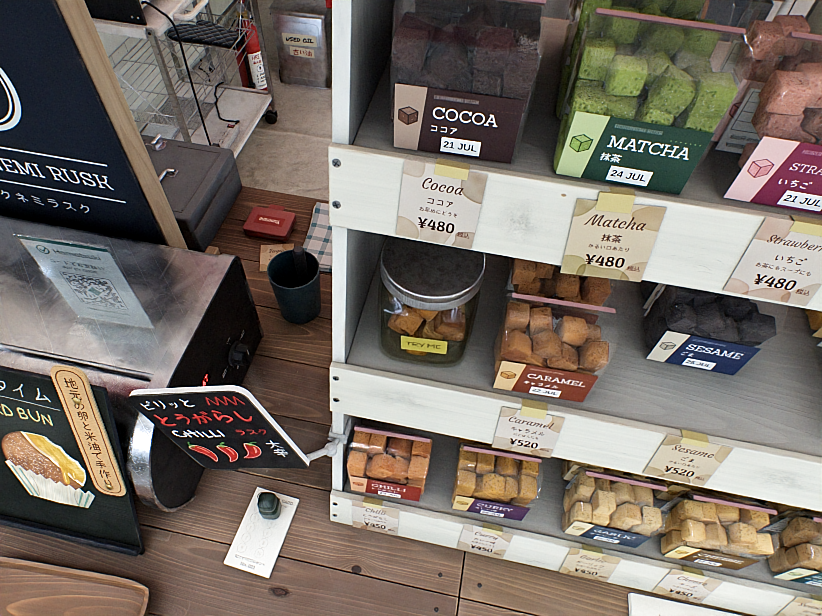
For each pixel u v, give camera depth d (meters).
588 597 0.627
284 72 2.513
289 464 0.533
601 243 0.368
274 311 0.848
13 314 0.599
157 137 0.924
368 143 0.377
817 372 0.519
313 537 0.653
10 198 0.706
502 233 0.378
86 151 0.610
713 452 0.471
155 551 0.637
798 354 0.530
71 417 0.524
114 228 0.712
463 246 0.389
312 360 0.799
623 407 0.489
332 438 0.572
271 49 2.733
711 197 0.358
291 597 0.615
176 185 0.880
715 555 0.576
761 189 0.345
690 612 0.617
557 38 0.474
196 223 0.859
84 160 0.622
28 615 0.588
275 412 0.748
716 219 0.345
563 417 0.478
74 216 0.709
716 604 0.620
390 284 0.437
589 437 0.489
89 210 0.693
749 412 0.491
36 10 0.482
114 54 2.023
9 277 0.629
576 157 0.350
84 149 0.608
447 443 0.679
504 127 0.346
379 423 0.692
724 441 0.468
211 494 0.679
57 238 0.667
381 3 0.386
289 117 2.405
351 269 0.454
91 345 0.579
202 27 2.012
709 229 0.349
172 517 0.661
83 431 0.531
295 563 0.636
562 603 0.622
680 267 0.370
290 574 0.629
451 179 0.359
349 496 0.629
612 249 0.369
